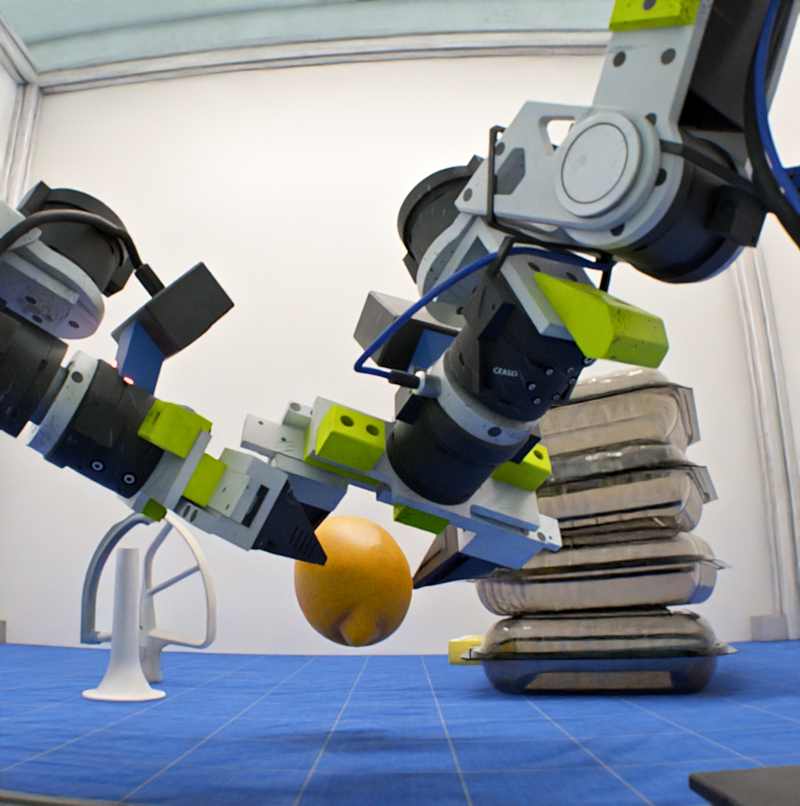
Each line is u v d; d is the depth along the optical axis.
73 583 1.083
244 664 0.878
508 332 0.308
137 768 0.341
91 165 1.249
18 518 1.116
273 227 1.180
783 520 0.952
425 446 0.359
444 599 1.021
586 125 0.261
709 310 1.071
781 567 0.943
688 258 0.271
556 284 0.295
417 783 0.318
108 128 1.264
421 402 0.354
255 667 0.844
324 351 1.122
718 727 0.400
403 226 0.382
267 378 1.122
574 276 0.328
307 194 1.187
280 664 0.883
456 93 1.203
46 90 1.288
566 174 0.268
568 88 1.184
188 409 0.384
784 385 0.994
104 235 0.387
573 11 2.067
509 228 0.312
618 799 0.275
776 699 0.476
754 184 0.242
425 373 0.344
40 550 1.100
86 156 1.255
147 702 0.555
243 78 1.257
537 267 0.316
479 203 0.316
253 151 1.218
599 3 2.064
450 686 0.658
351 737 0.429
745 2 0.243
